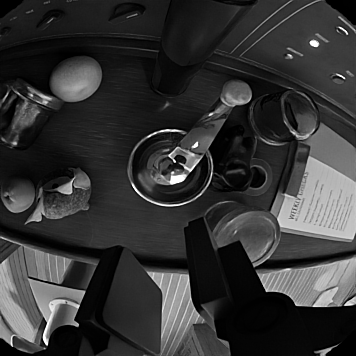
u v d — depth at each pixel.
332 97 0.272
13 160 0.266
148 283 0.073
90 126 0.280
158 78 0.234
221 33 0.114
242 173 0.276
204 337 1.189
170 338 1.365
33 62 0.249
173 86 0.241
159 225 0.309
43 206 0.194
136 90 0.284
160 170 0.219
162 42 0.154
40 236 0.284
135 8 0.146
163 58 0.177
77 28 0.198
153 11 0.166
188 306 1.336
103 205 0.295
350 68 0.156
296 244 0.352
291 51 0.191
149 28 0.208
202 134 0.208
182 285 1.305
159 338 0.053
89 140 0.282
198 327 1.317
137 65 0.279
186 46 0.137
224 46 0.231
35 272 1.150
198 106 0.298
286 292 1.473
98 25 0.197
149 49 0.252
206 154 0.252
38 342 0.665
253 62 0.257
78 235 0.293
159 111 0.292
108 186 0.293
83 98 0.246
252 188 0.303
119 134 0.287
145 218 0.305
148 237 0.308
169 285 1.292
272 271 0.327
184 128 0.299
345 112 0.312
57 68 0.204
